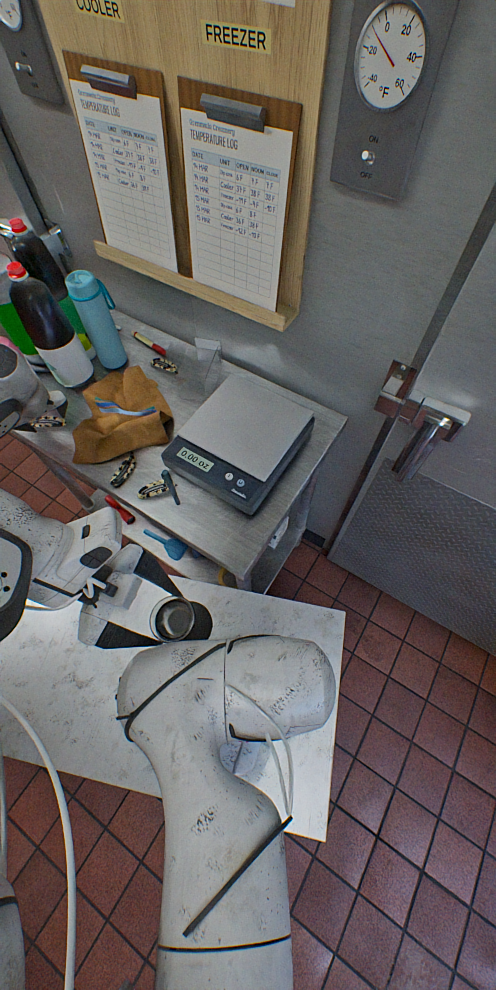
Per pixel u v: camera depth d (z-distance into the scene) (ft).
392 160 1.711
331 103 1.707
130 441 2.924
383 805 4.206
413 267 2.039
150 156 2.272
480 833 4.091
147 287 3.364
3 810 1.082
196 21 1.718
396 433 2.844
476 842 4.055
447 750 4.455
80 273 2.825
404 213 1.873
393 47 1.448
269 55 1.668
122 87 2.074
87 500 4.992
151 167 2.315
